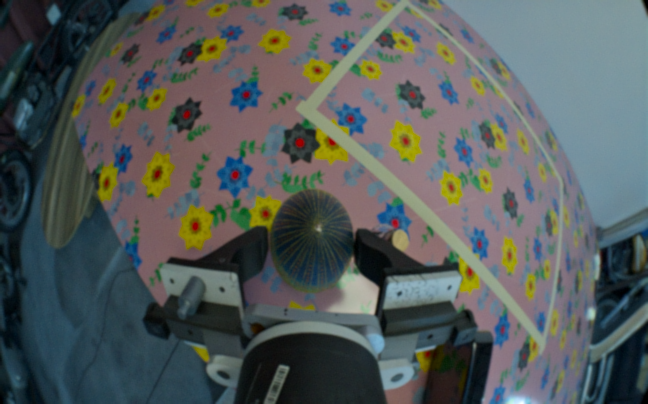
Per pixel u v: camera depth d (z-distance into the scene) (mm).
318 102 312
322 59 337
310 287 153
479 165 329
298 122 300
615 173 239
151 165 258
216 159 272
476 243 290
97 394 569
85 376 572
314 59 335
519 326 264
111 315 737
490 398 227
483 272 280
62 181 493
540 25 292
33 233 651
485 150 341
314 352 57
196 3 354
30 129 518
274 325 73
